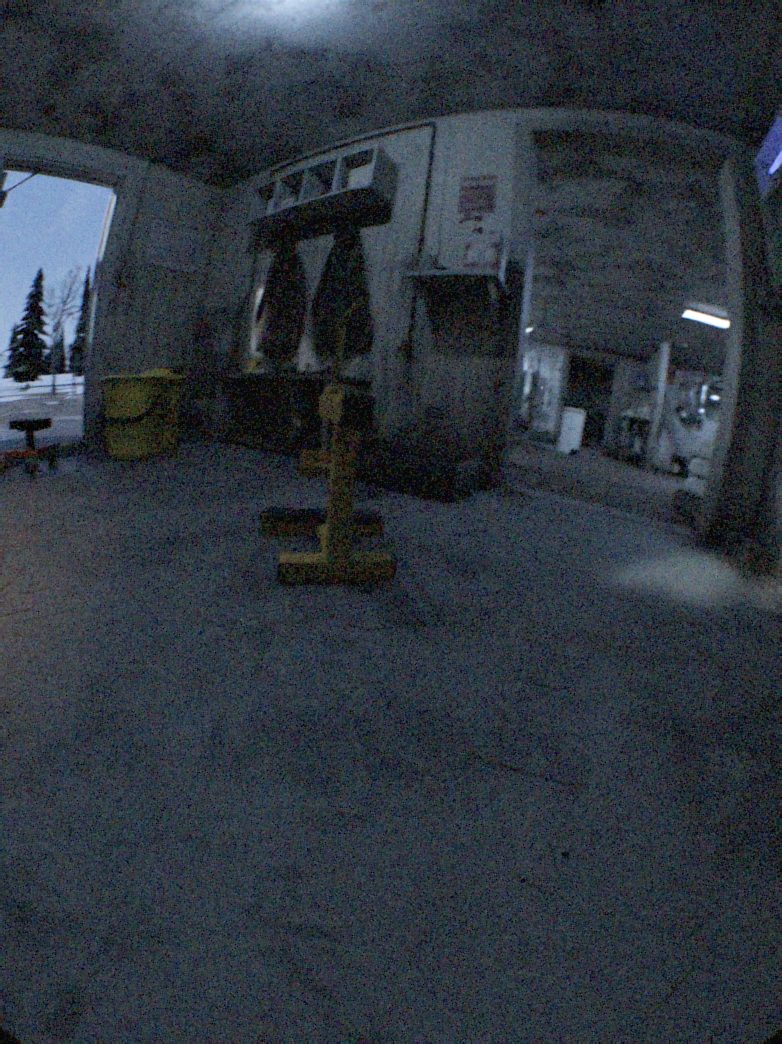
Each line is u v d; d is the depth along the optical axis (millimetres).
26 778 181
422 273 1434
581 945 131
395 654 519
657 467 5403
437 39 754
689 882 154
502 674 492
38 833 139
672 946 97
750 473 1162
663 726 371
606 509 1662
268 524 881
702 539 1349
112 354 2040
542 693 453
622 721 391
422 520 1156
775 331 938
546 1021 70
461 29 666
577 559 969
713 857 168
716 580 892
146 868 164
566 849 229
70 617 436
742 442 1154
